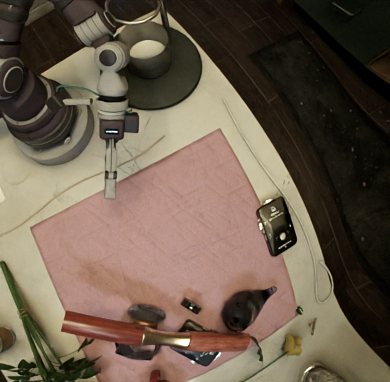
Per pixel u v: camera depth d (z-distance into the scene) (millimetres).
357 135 1209
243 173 610
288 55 1430
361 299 1068
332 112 1289
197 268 603
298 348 440
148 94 689
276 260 554
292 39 1430
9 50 471
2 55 473
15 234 727
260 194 592
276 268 551
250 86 1486
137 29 654
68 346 643
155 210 650
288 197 570
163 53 607
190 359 564
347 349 448
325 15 1197
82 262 672
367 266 1083
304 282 518
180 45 689
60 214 706
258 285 556
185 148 656
